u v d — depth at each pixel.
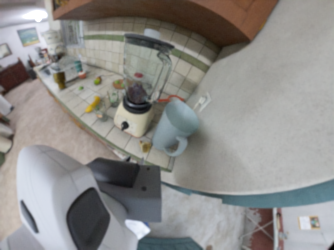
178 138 0.204
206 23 0.143
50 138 0.496
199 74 0.472
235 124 0.130
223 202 0.107
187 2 0.072
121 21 0.267
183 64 0.457
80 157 0.671
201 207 0.761
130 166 0.080
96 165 0.068
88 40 0.365
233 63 0.181
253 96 0.097
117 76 0.607
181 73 0.511
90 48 0.437
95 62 0.569
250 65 0.106
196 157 0.214
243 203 0.065
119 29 0.317
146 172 0.097
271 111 0.056
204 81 0.432
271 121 0.054
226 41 0.184
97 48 0.442
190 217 0.629
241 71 0.140
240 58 0.145
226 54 0.238
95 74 0.523
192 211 0.702
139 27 0.308
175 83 0.585
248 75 0.114
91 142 0.870
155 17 0.229
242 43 0.130
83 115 0.290
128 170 0.074
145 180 0.078
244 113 0.113
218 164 0.127
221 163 0.121
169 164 0.324
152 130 0.405
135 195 0.052
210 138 0.196
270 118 0.056
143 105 0.271
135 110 0.262
